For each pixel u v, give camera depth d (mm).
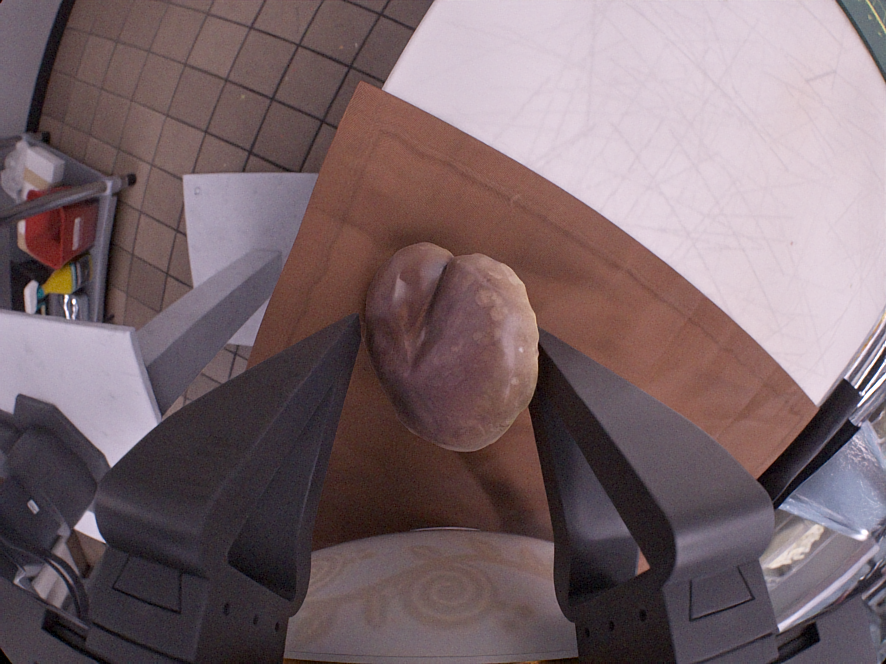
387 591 86
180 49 770
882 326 133
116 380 288
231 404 61
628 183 108
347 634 71
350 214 111
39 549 183
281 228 1010
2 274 886
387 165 105
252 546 70
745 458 165
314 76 846
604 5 84
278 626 59
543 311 125
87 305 952
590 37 89
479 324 83
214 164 930
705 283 122
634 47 89
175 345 567
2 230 816
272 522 72
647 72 92
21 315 259
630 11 84
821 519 240
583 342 131
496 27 88
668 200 110
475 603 81
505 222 112
